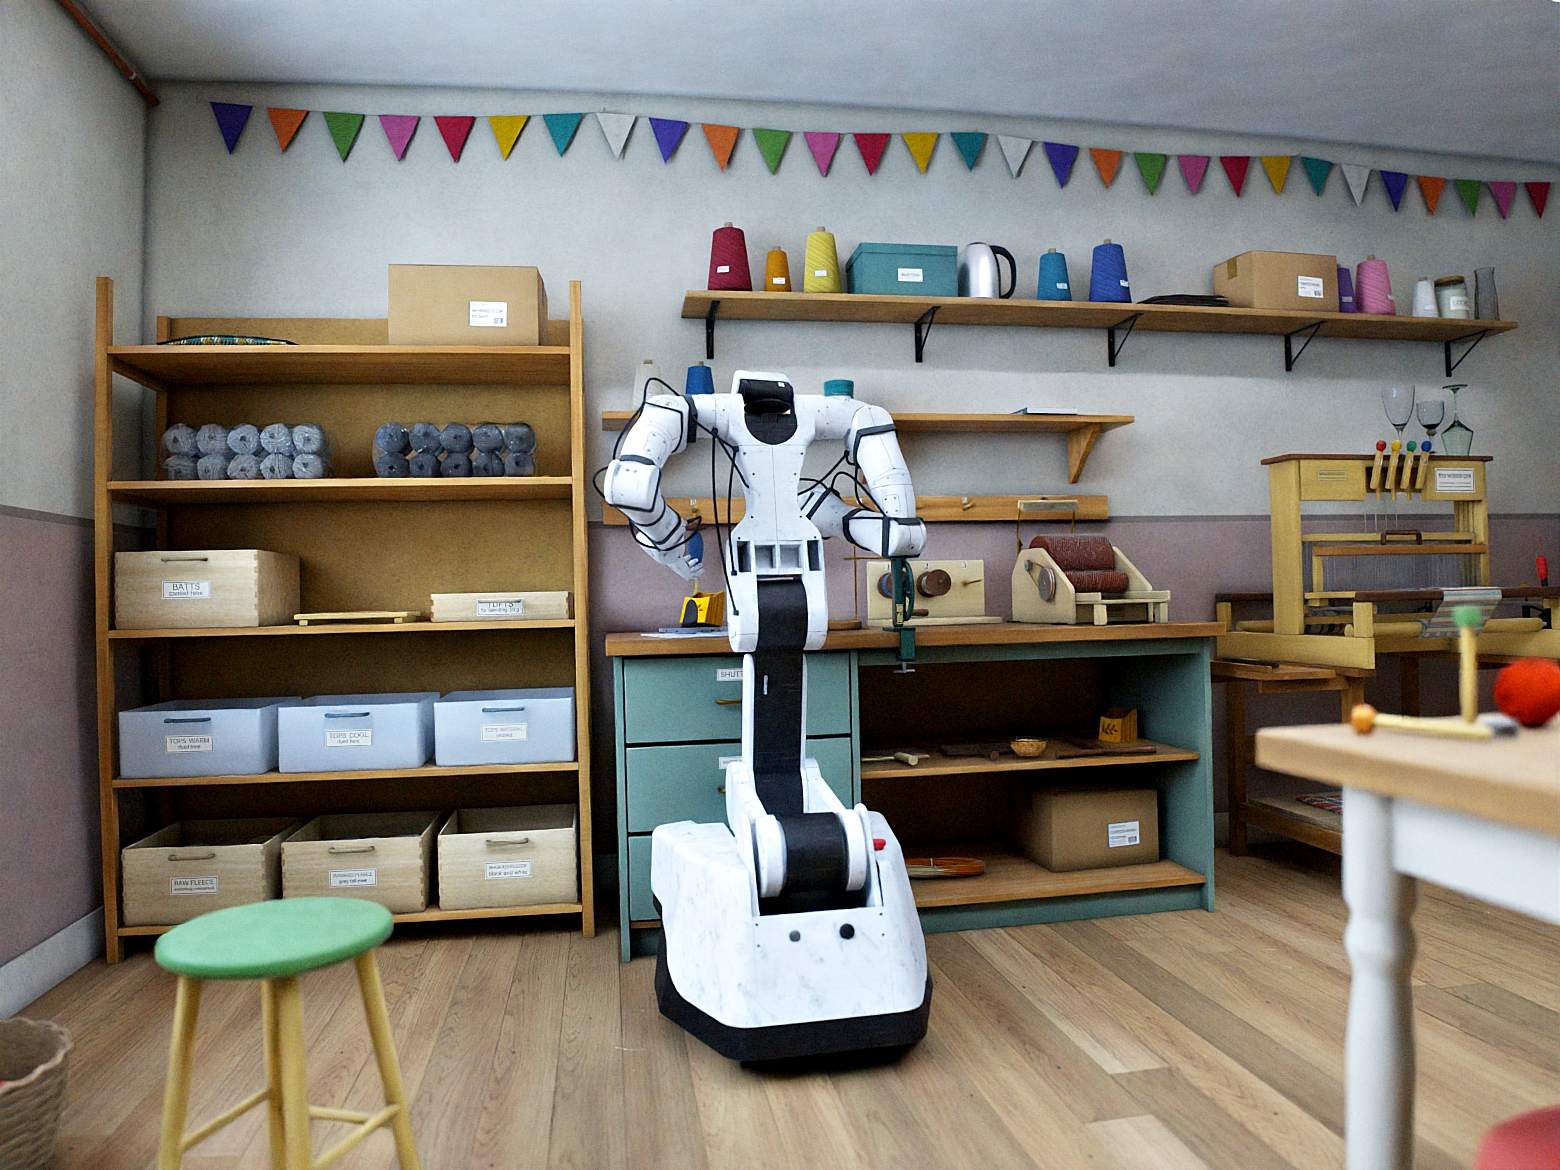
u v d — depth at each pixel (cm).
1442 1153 157.2
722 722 265.2
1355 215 373.8
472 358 284.3
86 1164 162.2
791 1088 190.1
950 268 322.7
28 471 240.4
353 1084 193.3
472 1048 209.6
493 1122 178.6
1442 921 269.1
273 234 311.5
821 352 339.2
